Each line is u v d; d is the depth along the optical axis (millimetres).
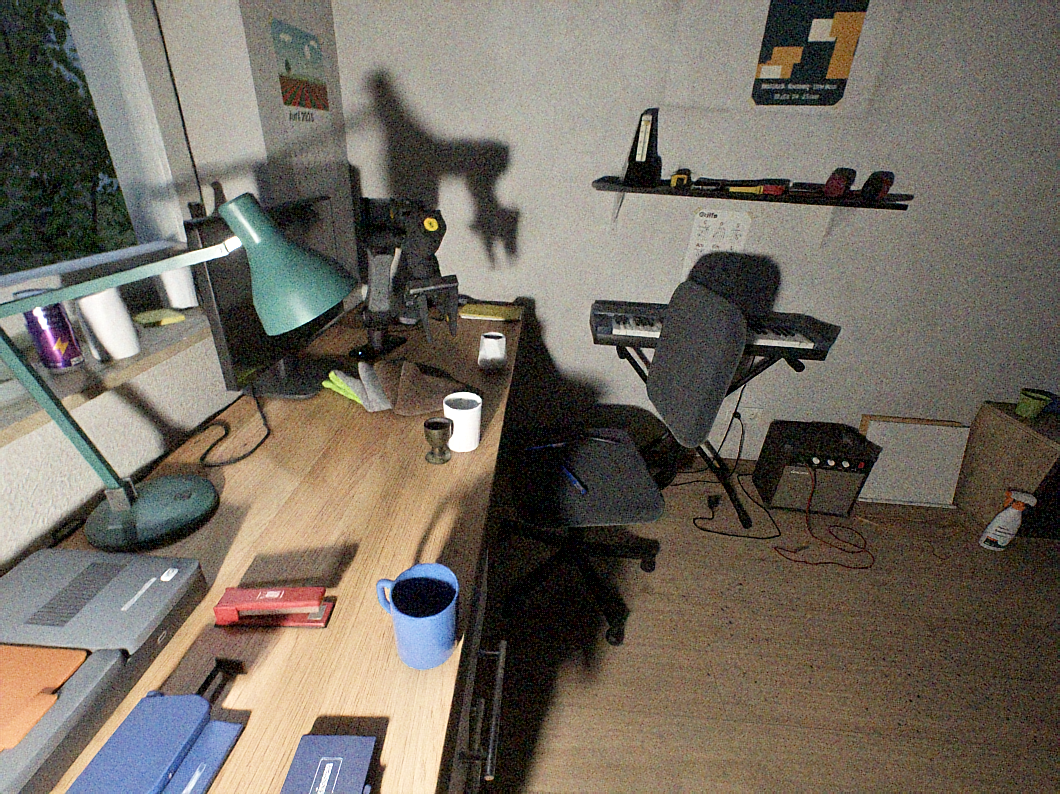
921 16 1478
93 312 813
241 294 930
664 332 1434
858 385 2046
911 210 1726
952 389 2035
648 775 1126
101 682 490
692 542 1817
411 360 1377
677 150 1672
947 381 2019
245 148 1234
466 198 1777
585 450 1496
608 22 1518
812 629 1508
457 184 1756
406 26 1548
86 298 803
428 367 1202
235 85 1171
